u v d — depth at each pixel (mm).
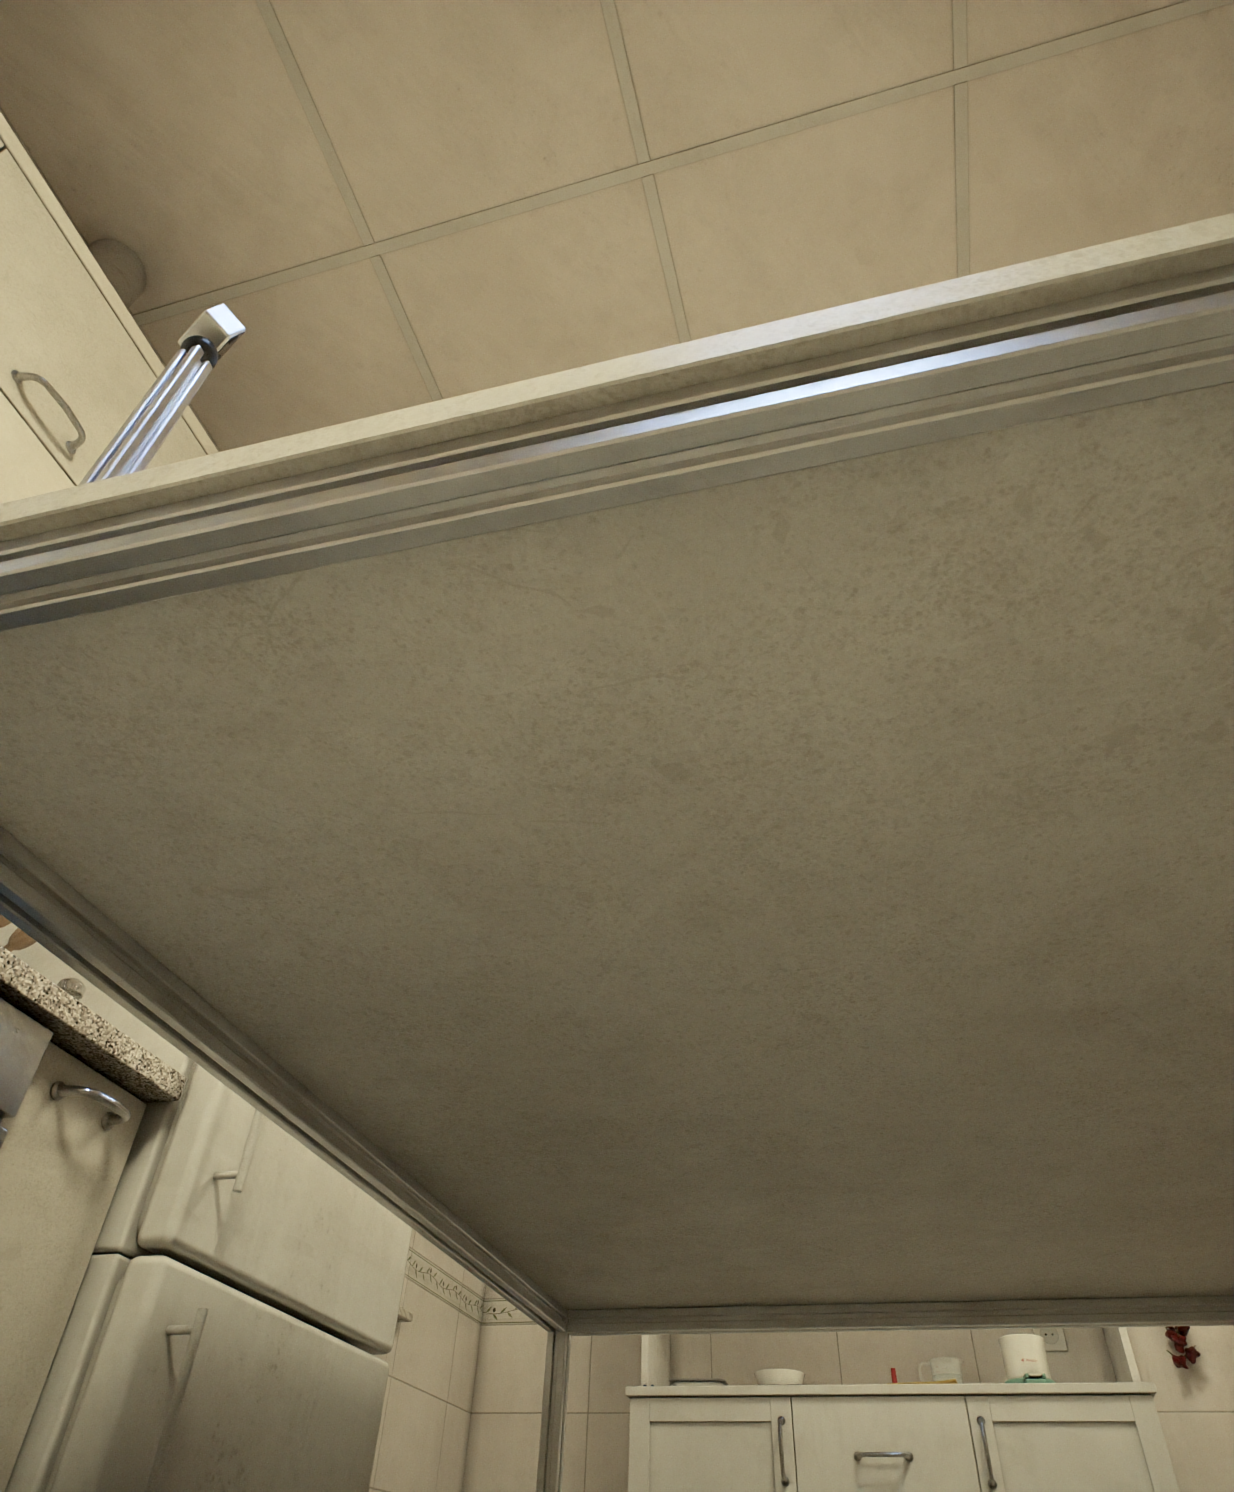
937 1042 962
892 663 593
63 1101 1100
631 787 689
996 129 1849
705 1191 1311
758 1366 3015
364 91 1842
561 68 1803
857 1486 2428
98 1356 1044
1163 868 736
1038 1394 2455
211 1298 1160
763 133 1866
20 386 1532
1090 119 1832
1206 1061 971
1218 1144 1126
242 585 566
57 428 1595
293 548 503
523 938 846
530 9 1739
